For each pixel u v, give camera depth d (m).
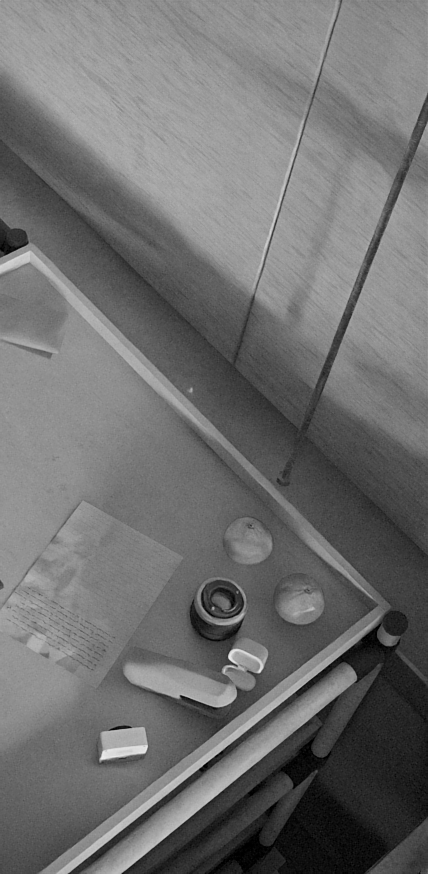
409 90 1.524
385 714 1.979
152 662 1.459
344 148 1.654
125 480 1.660
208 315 2.075
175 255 2.070
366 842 2.223
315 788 2.279
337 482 1.969
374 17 1.514
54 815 1.380
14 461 1.653
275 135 1.747
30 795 1.390
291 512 1.636
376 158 1.618
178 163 1.949
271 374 2.014
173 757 1.440
